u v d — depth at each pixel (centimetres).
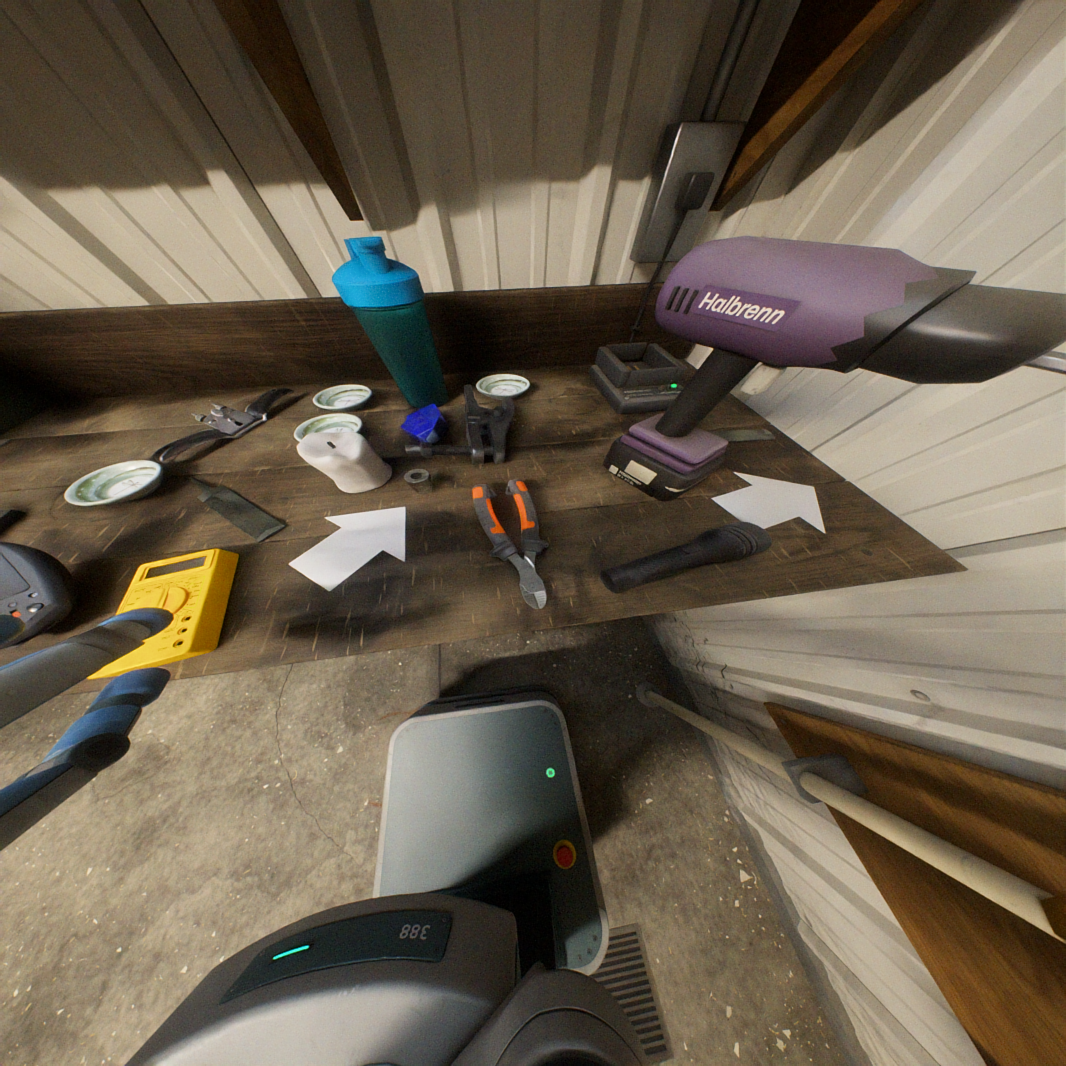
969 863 23.7
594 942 45.8
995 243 23.1
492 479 33.6
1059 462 22.2
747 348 16.9
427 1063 17.7
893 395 30.5
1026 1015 27.3
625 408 40.5
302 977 20.4
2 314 35.1
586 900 48.5
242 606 23.8
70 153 26.7
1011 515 24.8
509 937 23.4
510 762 60.0
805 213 34.3
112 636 11.9
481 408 35.5
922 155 25.7
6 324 36.0
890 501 32.3
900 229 27.2
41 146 26.1
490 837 53.2
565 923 47.0
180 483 33.7
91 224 31.1
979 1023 30.8
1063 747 23.6
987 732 27.4
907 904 35.4
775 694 53.1
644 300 42.8
